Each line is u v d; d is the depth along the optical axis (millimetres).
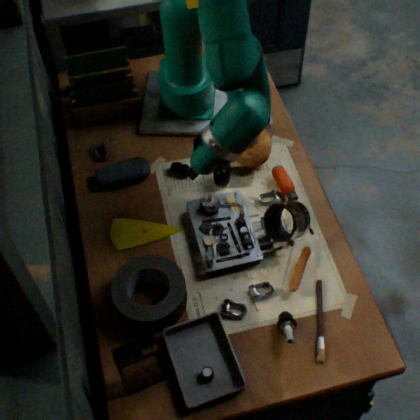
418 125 2473
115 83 1261
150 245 1131
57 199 1125
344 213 2207
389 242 2129
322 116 2509
